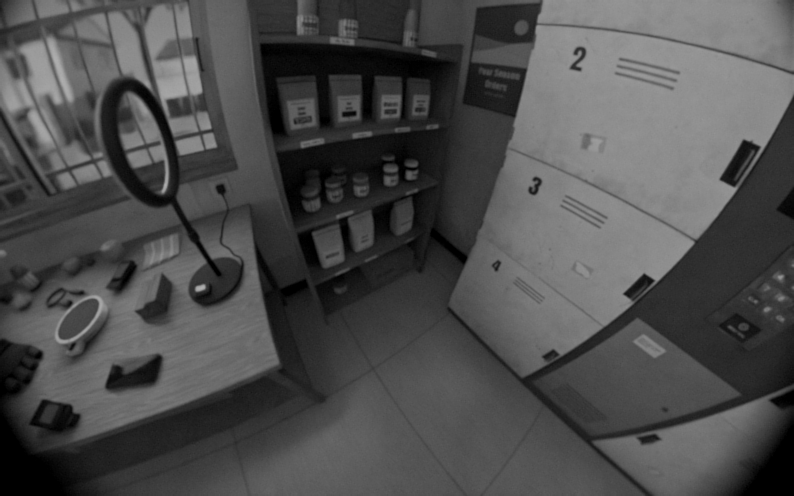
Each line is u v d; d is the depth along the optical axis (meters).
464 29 1.056
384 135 1.140
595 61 0.370
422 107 0.918
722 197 0.212
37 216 0.287
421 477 0.534
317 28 0.525
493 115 1.111
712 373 0.204
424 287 1.449
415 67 0.999
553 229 0.593
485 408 0.783
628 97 0.337
